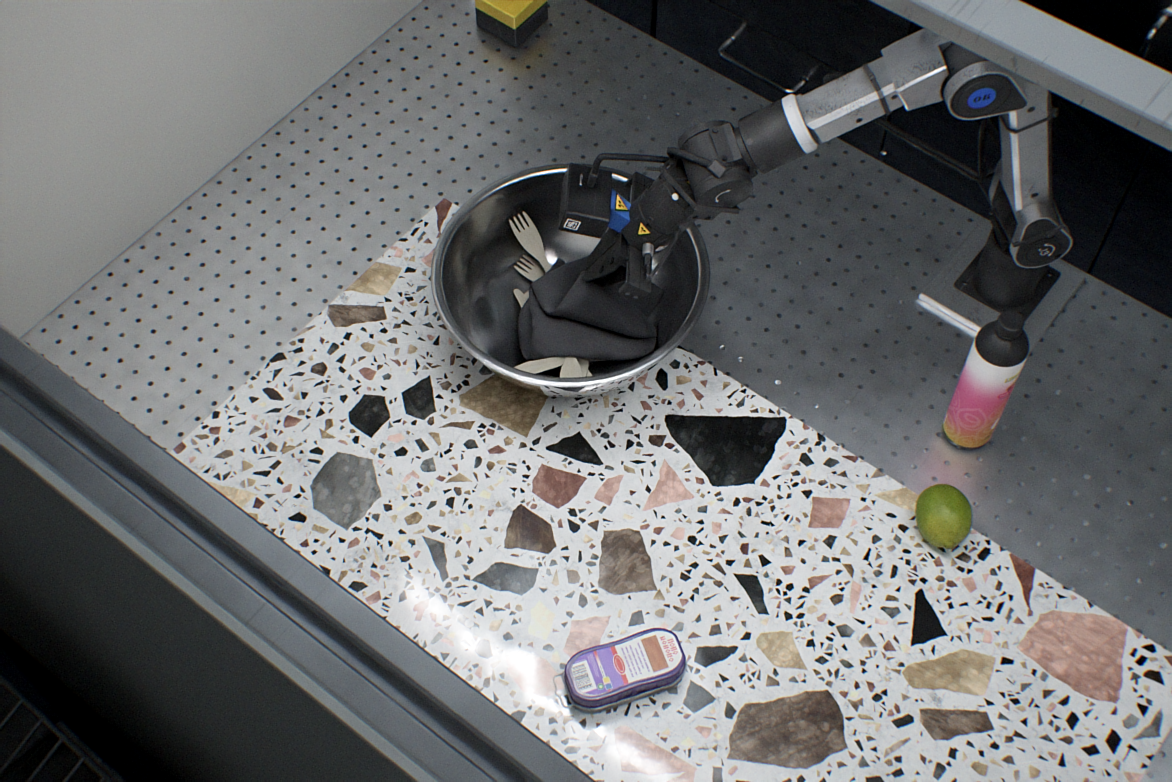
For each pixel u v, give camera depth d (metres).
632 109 1.898
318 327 1.715
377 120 1.886
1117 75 0.791
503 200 1.688
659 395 1.661
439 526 1.576
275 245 1.781
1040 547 1.558
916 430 1.635
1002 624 1.511
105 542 0.693
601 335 1.673
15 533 0.889
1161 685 1.475
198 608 0.654
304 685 0.630
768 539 1.565
